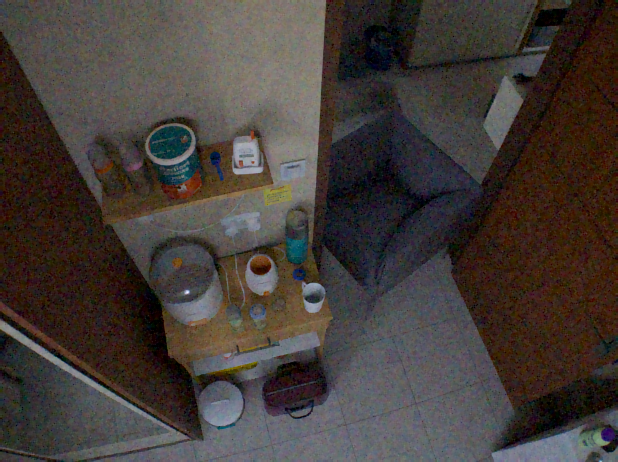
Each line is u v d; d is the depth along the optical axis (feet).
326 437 7.678
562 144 5.284
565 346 6.090
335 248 8.061
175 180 3.902
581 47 4.550
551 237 5.928
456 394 8.064
